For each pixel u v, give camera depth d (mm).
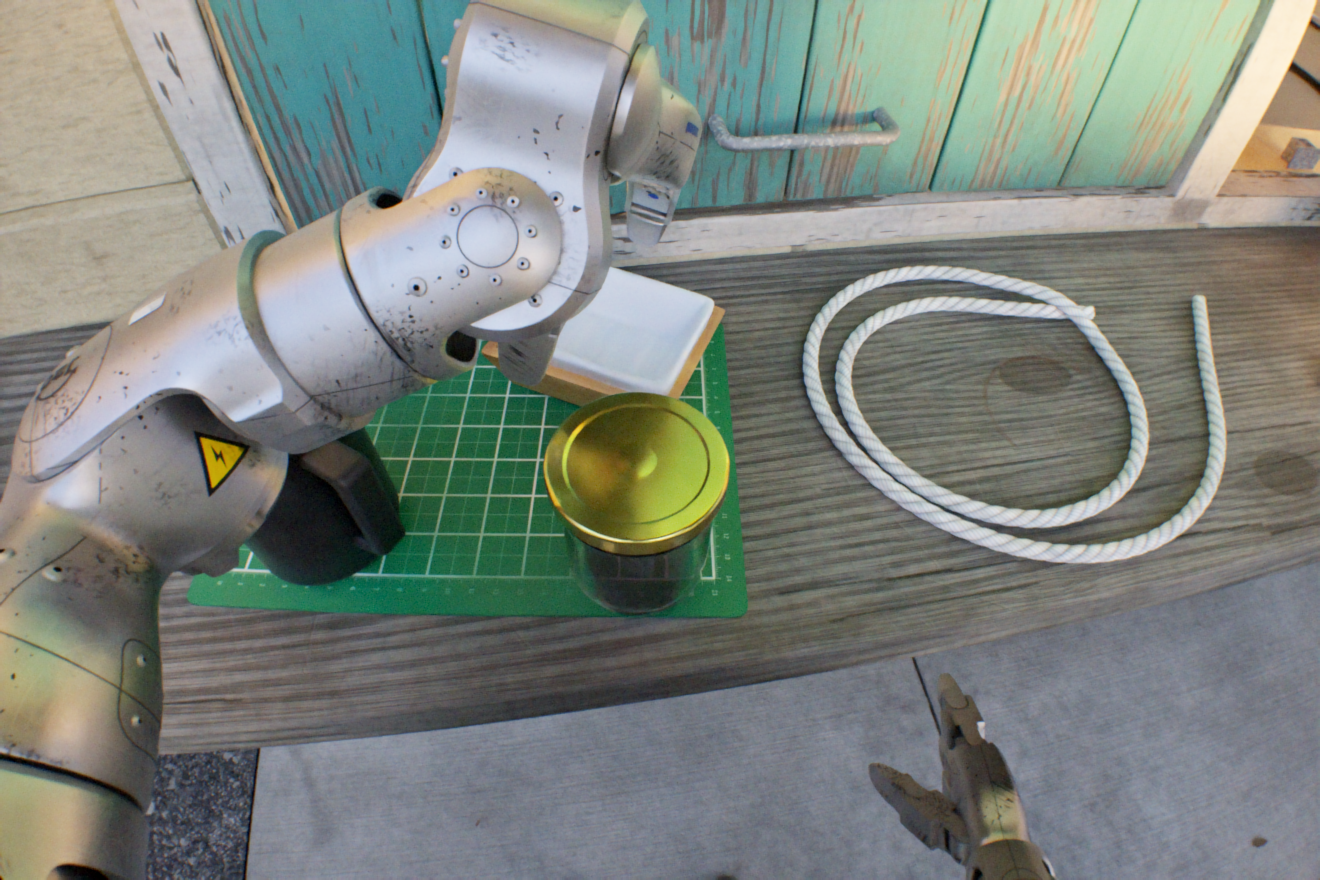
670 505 285
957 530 376
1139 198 559
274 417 186
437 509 385
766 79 445
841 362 454
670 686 343
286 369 183
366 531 304
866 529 384
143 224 437
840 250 546
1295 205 589
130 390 175
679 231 519
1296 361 480
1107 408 445
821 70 446
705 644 341
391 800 1090
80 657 144
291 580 344
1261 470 413
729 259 536
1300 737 1136
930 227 553
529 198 175
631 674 331
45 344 469
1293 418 443
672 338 443
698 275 523
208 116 392
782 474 407
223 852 1019
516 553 369
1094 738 1161
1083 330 478
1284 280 545
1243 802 1071
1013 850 378
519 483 397
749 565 369
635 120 183
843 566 370
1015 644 1278
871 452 411
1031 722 1183
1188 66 473
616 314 453
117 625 161
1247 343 491
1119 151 529
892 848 1057
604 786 1116
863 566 370
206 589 350
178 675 322
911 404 444
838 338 482
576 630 345
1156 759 1132
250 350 176
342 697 320
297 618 344
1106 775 1119
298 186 449
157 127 389
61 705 135
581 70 166
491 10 164
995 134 502
